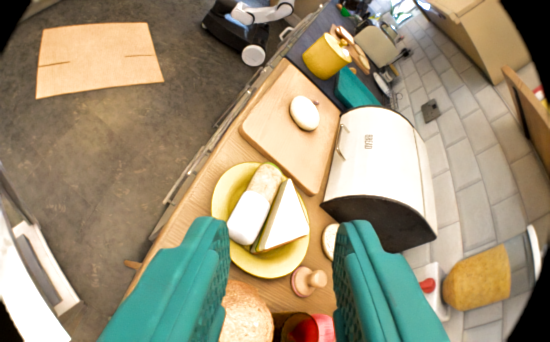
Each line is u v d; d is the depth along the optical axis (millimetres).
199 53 1894
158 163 1357
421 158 656
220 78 1920
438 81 1028
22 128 881
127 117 1331
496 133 591
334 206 563
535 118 328
